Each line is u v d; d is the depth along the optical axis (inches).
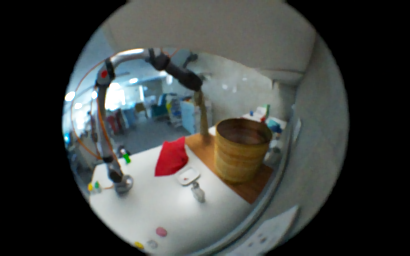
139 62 73.56
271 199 5.50
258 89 43.96
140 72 116.47
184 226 5.04
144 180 10.68
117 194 5.77
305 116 6.78
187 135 94.47
